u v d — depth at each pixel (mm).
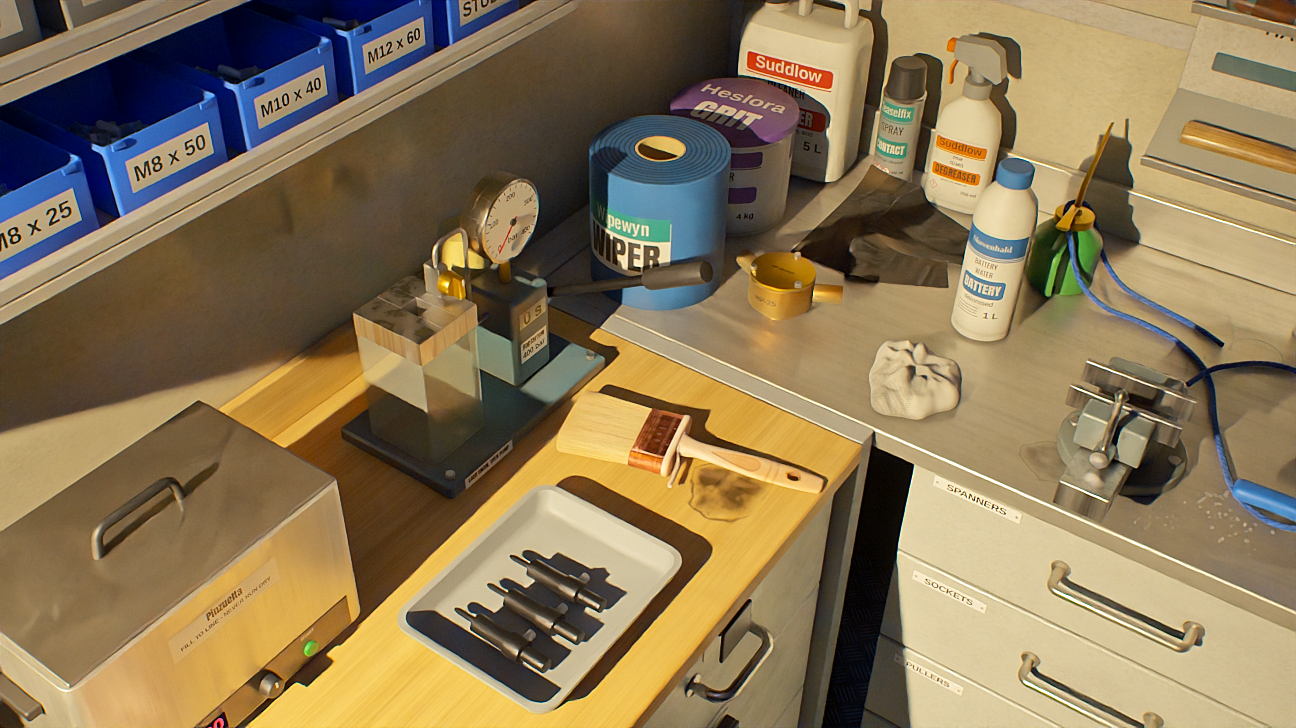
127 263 1276
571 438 1512
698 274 1401
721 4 2086
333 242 1518
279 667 1226
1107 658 1575
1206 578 1396
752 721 1691
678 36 2009
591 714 1237
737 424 1571
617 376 1639
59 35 918
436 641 1300
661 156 1742
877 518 2551
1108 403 1409
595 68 1847
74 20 940
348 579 1270
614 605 1341
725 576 1378
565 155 1867
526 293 1525
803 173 2014
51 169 1023
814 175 2007
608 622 1323
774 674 1695
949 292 1797
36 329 1215
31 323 1208
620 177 1639
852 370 1657
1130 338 1721
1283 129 1681
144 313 1318
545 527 1427
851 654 2417
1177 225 1852
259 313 1459
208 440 1232
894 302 1776
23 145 1029
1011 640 1656
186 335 1378
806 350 1688
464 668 1240
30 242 977
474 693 1254
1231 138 1669
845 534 1650
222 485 1184
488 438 1514
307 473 1198
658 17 1939
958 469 1524
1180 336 1726
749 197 1853
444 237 1407
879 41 1997
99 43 938
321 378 1568
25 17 906
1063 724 1680
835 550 1677
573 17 1754
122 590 1084
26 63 896
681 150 1714
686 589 1363
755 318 1742
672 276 1426
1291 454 1546
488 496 1466
